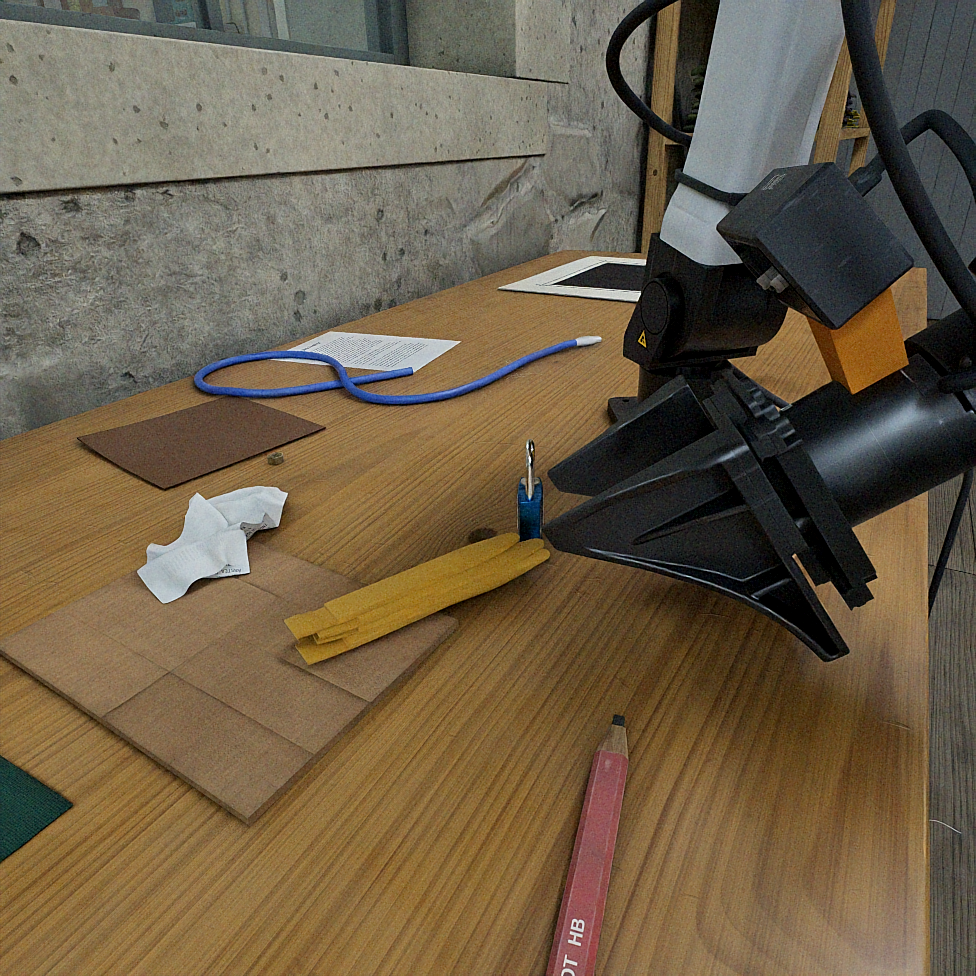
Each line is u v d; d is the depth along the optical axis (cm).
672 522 26.6
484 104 112.1
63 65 57.1
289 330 85.5
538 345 77.7
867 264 22.8
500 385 65.4
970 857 106.0
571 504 43.9
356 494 45.9
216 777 25.1
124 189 64.1
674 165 208.0
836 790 24.4
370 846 22.9
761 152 35.5
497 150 118.3
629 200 180.5
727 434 24.5
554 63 130.1
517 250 132.7
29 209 57.5
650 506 26.7
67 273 61.1
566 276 113.8
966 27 342.7
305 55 78.7
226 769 25.4
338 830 23.5
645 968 19.4
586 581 36.3
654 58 169.7
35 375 60.5
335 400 62.8
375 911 21.0
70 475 49.7
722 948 19.8
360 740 27.0
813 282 23.2
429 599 32.6
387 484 47.1
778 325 42.3
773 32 32.2
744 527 26.4
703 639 31.9
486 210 120.0
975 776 119.1
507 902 21.1
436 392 61.7
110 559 39.4
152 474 49.0
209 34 91.9
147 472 49.4
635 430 32.5
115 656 31.2
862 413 26.1
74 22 77.4
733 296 40.3
